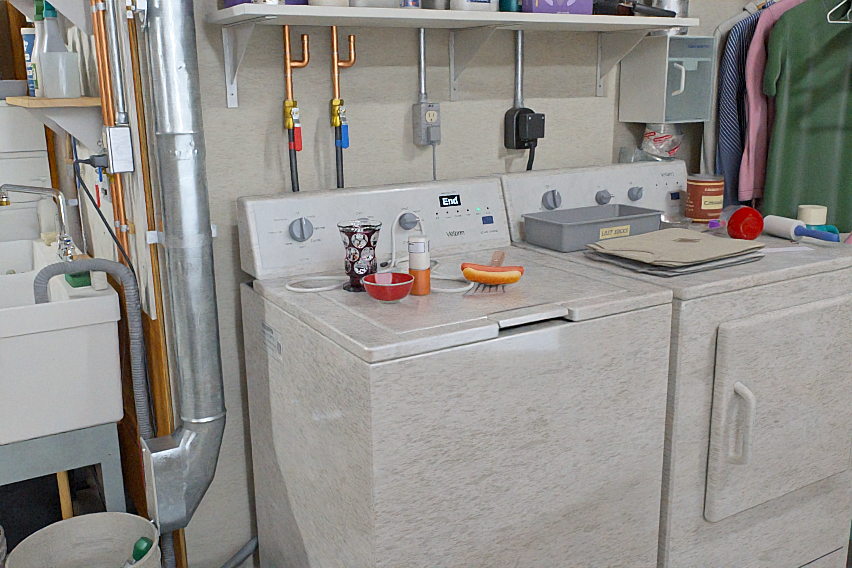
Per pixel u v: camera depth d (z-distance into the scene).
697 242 1.937
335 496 1.513
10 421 1.839
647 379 1.646
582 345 1.536
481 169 2.254
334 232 1.855
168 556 2.008
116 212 1.986
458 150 2.204
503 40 2.206
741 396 1.743
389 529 1.395
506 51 2.218
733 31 2.366
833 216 2.529
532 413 1.507
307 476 1.634
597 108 2.418
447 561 1.475
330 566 1.588
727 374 1.706
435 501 1.433
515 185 2.149
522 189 2.159
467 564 1.501
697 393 1.724
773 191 2.351
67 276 1.974
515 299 1.576
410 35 2.064
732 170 2.458
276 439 1.779
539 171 2.207
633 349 1.608
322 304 1.562
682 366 1.682
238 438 2.049
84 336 1.877
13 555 1.738
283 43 1.904
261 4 1.554
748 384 1.747
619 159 2.492
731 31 2.370
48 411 1.876
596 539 1.665
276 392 1.735
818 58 2.328
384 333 1.376
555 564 1.619
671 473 1.741
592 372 1.564
